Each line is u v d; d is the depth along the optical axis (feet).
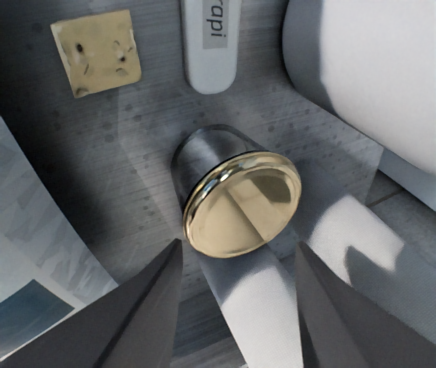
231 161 0.502
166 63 0.545
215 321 1.014
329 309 0.211
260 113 0.714
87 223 0.689
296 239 1.170
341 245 0.667
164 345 0.263
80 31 0.394
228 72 0.563
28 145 0.517
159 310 0.250
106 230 0.728
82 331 0.171
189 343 0.952
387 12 0.361
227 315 0.654
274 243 1.114
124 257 0.815
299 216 0.792
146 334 0.217
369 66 0.406
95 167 0.612
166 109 0.605
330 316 0.208
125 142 0.610
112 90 0.530
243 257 0.696
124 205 0.706
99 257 0.774
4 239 0.353
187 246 0.904
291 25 0.546
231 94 0.648
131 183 0.677
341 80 0.478
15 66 0.430
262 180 0.535
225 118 0.681
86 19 0.387
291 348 0.518
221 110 0.663
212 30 0.498
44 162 0.552
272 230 0.650
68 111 0.516
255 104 0.692
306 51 0.531
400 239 0.632
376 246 0.616
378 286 0.573
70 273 0.487
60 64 0.461
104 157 0.607
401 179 1.786
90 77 0.442
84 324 0.179
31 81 0.455
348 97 0.487
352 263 0.634
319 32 0.482
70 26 0.384
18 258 0.379
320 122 0.822
